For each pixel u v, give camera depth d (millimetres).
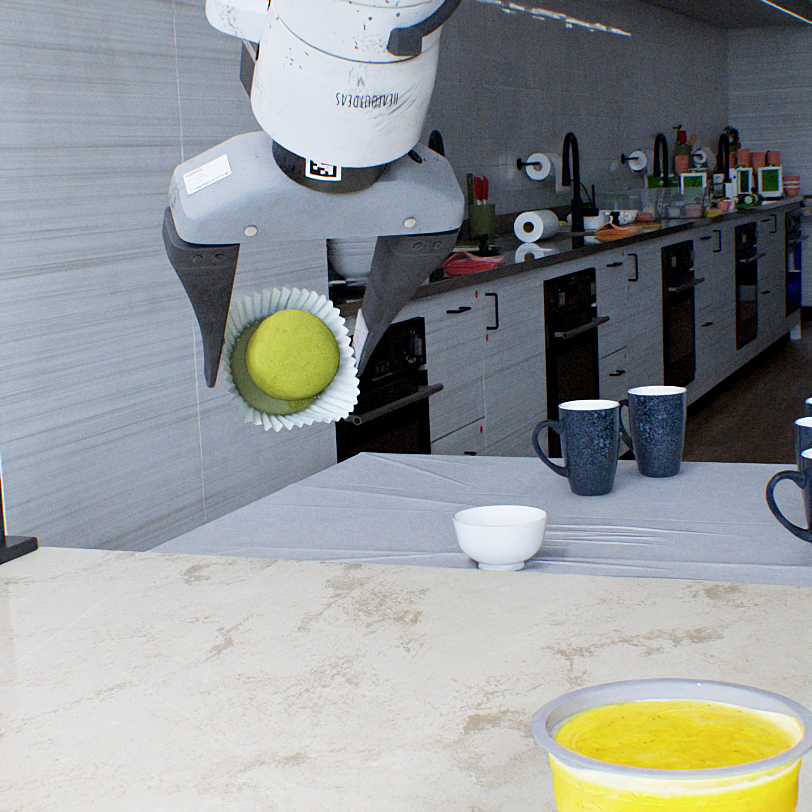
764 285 9044
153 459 2839
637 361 6268
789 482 2196
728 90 11437
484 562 1775
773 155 10181
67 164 2578
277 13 642
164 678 1077
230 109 3087
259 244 3208
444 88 6102
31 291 2491
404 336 3971
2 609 1269
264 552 1923
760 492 2140
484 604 1223
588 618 1174
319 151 665
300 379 804
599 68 8189
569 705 568
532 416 4997
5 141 2424
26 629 1209
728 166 9709
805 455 1726
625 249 6065
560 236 6630
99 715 1008
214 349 781
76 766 922
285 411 833
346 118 651
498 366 4681
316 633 1165
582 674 1047
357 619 1197
